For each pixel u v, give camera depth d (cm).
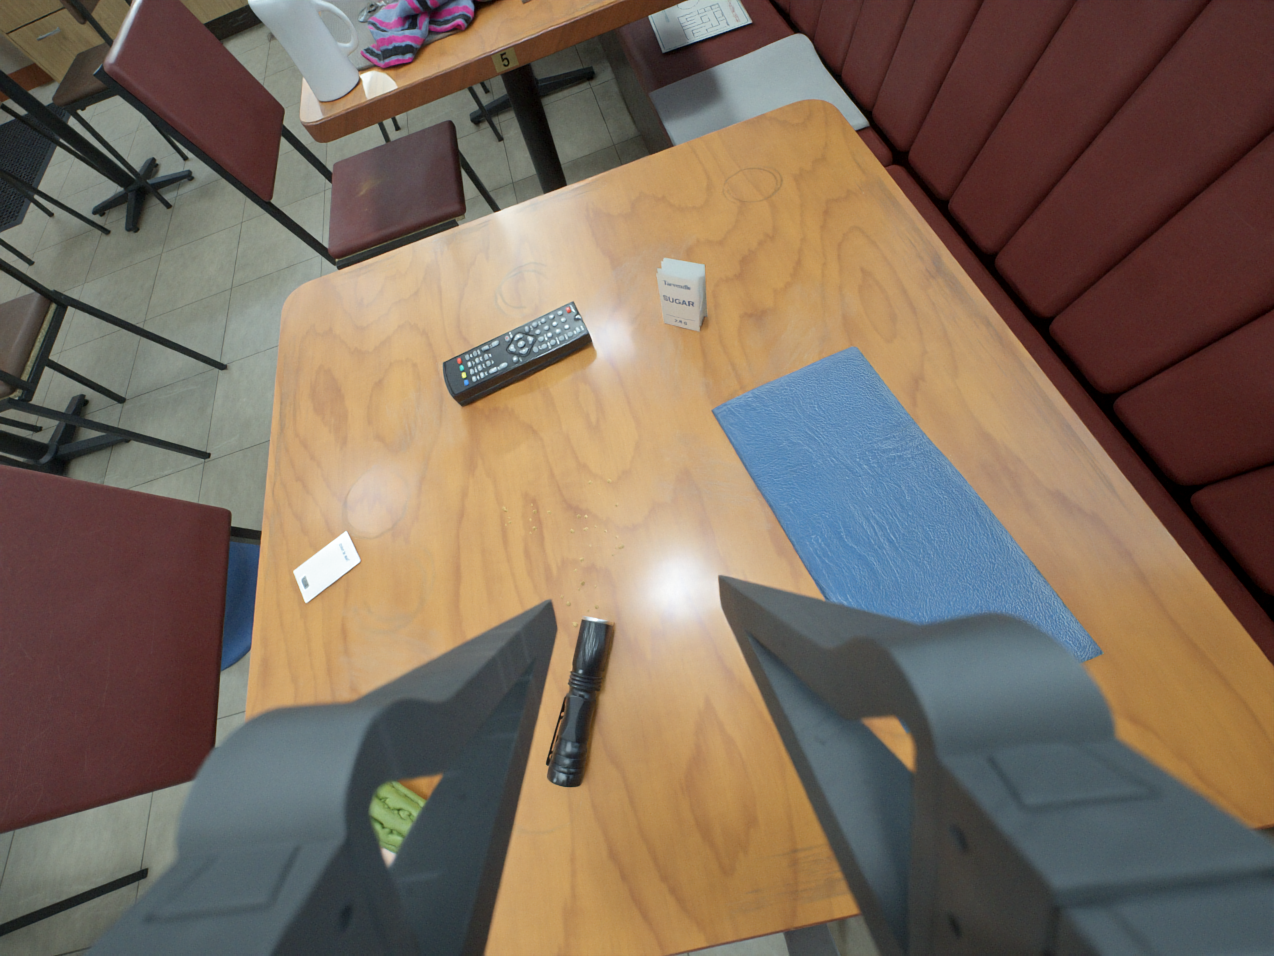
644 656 32.6
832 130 48.3
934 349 36.9
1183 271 50.2
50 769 41.3
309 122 71.0
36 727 41.6
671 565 34.6
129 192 221.3
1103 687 27.0
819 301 40.7
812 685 7.0
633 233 48.4
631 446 39.0
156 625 52.4
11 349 117.5
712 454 37.3
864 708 5.6
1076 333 62.5
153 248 209.0
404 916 5.2
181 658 53.3
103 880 108.1
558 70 198.3
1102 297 58.4
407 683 7.4
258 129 97.2
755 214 46.0
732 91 97.8
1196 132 46.5
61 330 198.7
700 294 38.5
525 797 30.8
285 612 39.6
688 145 51.8
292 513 43.4
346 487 43.3
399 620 37.3
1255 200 43.8
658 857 28.1
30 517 46.6
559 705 32.5
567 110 186.1
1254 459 48.8
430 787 32.2
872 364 37.5
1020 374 34.8
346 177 116.6
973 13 66.2
